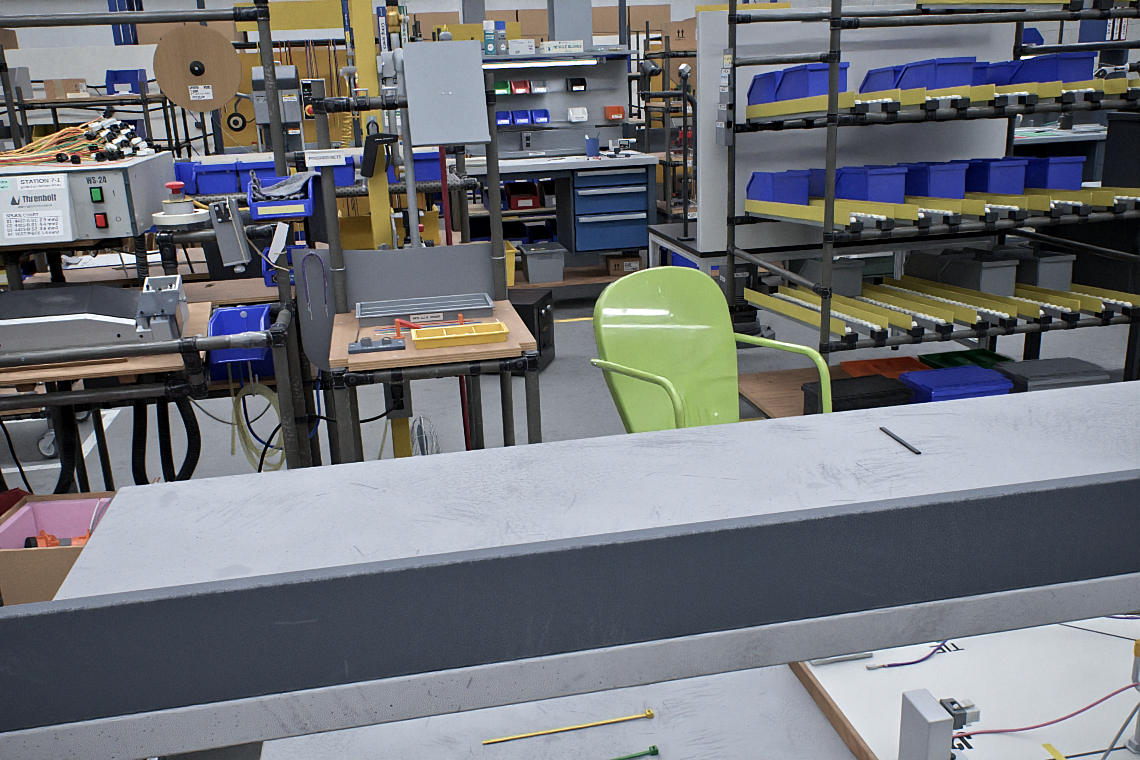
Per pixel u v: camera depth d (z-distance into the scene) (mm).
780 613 360
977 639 965
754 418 4202
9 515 2052
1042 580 378
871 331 3129
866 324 3173
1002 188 3414
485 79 2235
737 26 3746
